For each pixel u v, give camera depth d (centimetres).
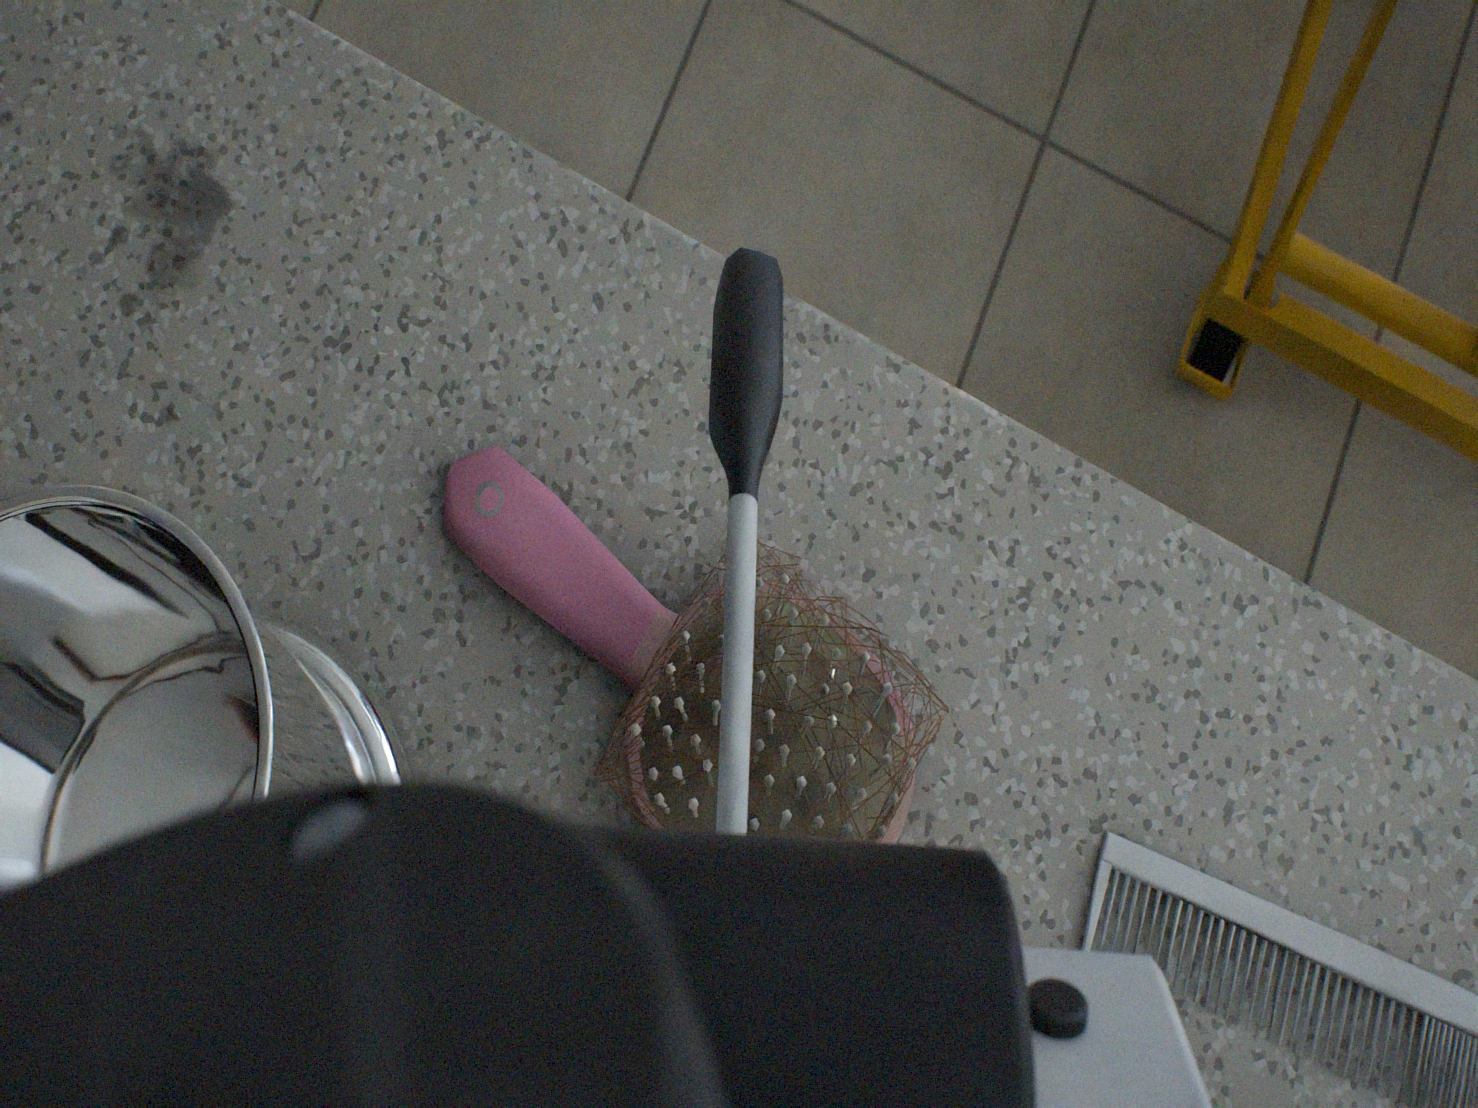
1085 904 44.4
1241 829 45.0
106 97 49.3
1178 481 142.3
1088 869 44.6
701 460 47.1
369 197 48.7
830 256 146.5
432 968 5.1
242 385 47.3
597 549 45.2
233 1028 5.3
